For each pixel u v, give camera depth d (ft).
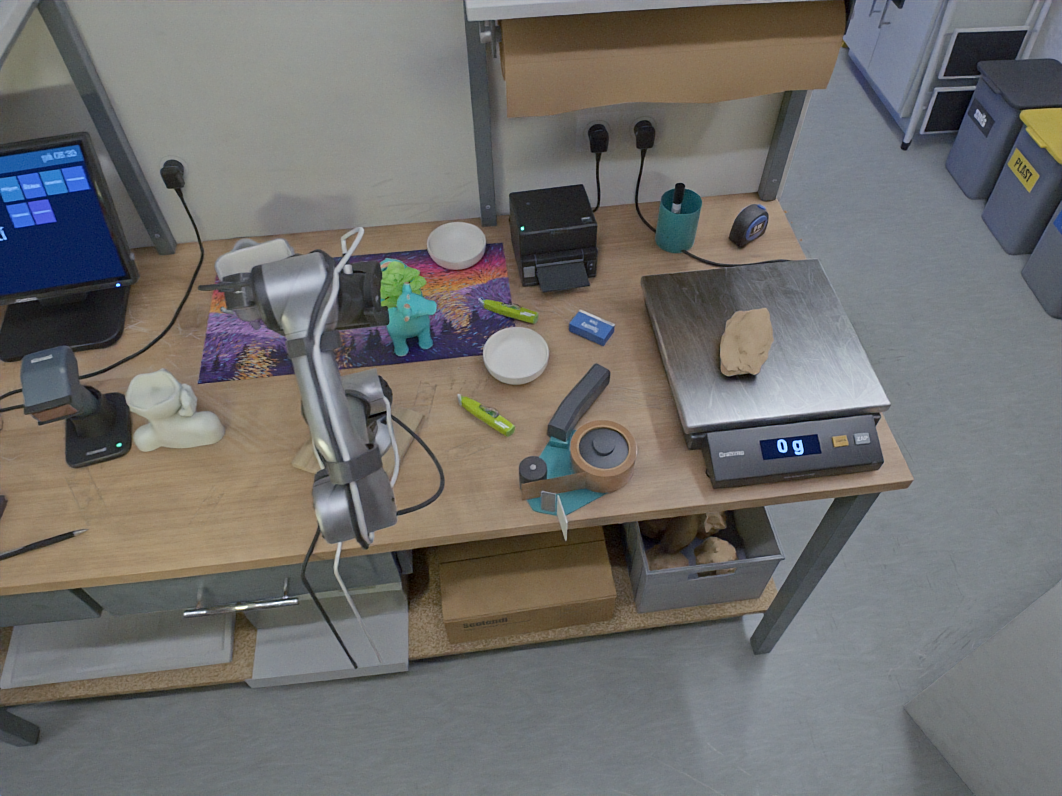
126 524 3.725
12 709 5.832
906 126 10.216
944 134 10.286
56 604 3.810
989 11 8.949
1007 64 8.795
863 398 3.895
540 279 4.507
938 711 5.454
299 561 3.684
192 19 3.851
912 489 7.006
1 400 4.177
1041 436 7.346
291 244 4.918
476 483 3.856
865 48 10.567
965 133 9.316
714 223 5.031
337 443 2.421
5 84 3.959
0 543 3.657
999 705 4.834
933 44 9.228
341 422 2.438
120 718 5.806
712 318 4.227
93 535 3.688
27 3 3.303
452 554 5.457
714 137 4.850
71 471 3.905
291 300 2.413
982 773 5.266
